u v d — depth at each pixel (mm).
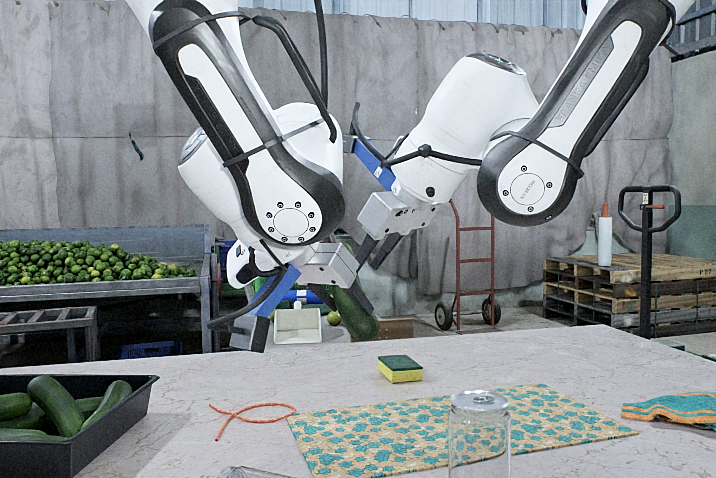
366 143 744
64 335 5019
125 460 881
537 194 586
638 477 803
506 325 5295
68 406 941
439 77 5668
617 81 554
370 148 742
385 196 719
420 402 1097
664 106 6229
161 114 5038
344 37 5411
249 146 522
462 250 5904
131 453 905
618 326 4637
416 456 871
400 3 5703
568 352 1437
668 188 2731
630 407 1036
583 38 566
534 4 6059
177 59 486
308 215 550
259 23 537
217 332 4040
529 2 6034
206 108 505
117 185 4999
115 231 4739
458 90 653
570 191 595
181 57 486
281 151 525
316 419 1022
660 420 1001
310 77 588
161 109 5030
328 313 2262
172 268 3668
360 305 779
